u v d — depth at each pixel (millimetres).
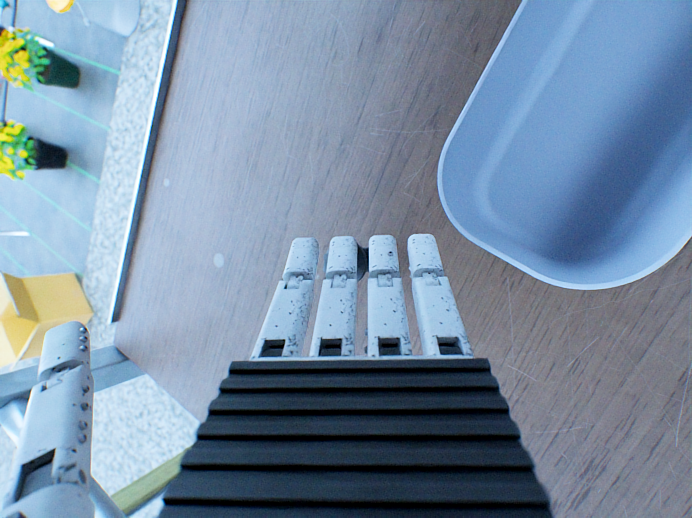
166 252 363
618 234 187
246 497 66
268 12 285
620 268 151
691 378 183
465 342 118
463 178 197
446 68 227
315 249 176
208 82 320
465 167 194
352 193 263
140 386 2000
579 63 192
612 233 190
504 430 76
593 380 203
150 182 366
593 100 190
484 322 228
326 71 265
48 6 2144
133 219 375
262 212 303
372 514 63
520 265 153
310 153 277
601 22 186
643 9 178
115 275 2030
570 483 212
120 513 269
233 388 91
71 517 77
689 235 127
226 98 311
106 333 2116
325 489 66
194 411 362
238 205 314
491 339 226
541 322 213
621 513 201
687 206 138
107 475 2232
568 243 200
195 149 333
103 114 1968
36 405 109
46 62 1837
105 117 1962
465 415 82
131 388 2041
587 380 204
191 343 356
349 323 130
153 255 373
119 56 1869
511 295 219
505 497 63
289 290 149
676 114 175
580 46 191
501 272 221
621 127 186
